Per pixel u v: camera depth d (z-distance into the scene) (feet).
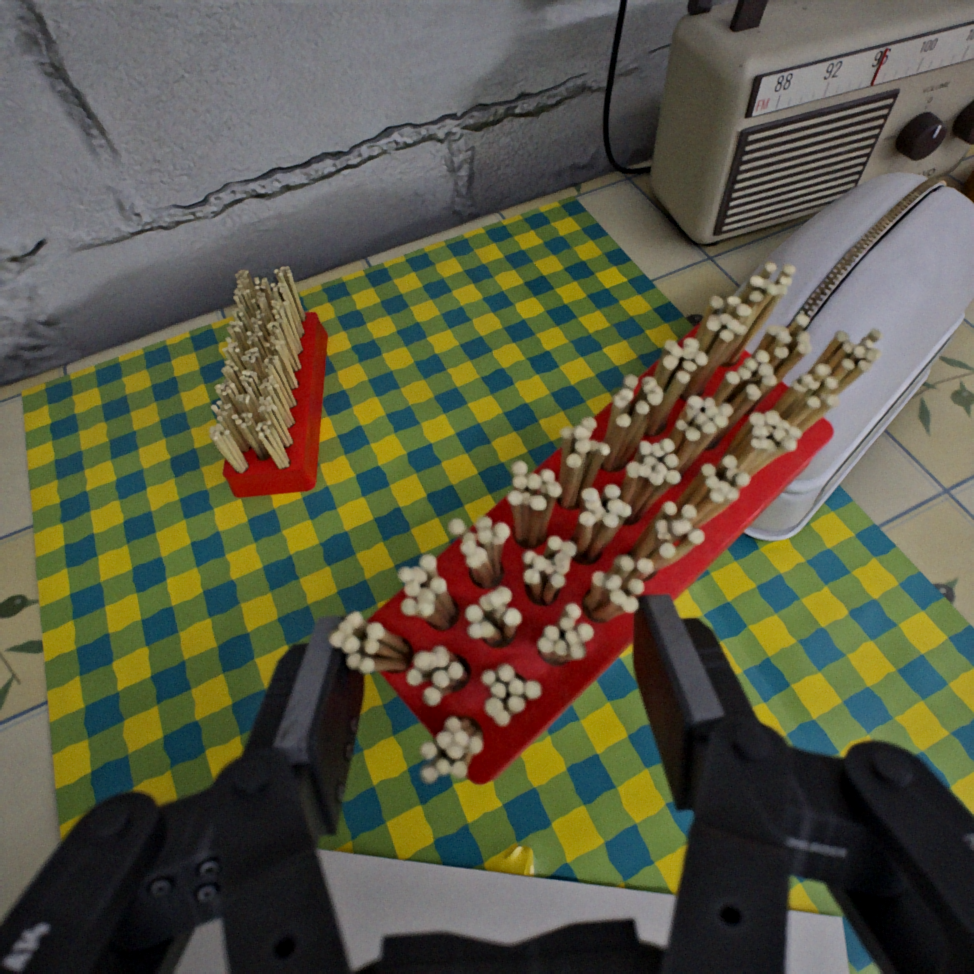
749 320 0.544
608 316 1.611
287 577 1.278
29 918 0.273
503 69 1.683
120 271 1.637
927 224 1.026
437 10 1.506
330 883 0.987
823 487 1.161
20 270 1.530
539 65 1.718
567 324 1.601
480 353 1.563
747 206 1.604
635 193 1.870
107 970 0.313
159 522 1.353
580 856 1.005
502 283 1.687
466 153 1.820
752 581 1.229
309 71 1.484
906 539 1.267
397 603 0.565
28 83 1.278
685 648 0.405
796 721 1.096
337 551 1.304
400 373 1.542
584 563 0.572
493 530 0.446
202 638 1.218
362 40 1.484
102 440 1.479
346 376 1.543
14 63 1.246
